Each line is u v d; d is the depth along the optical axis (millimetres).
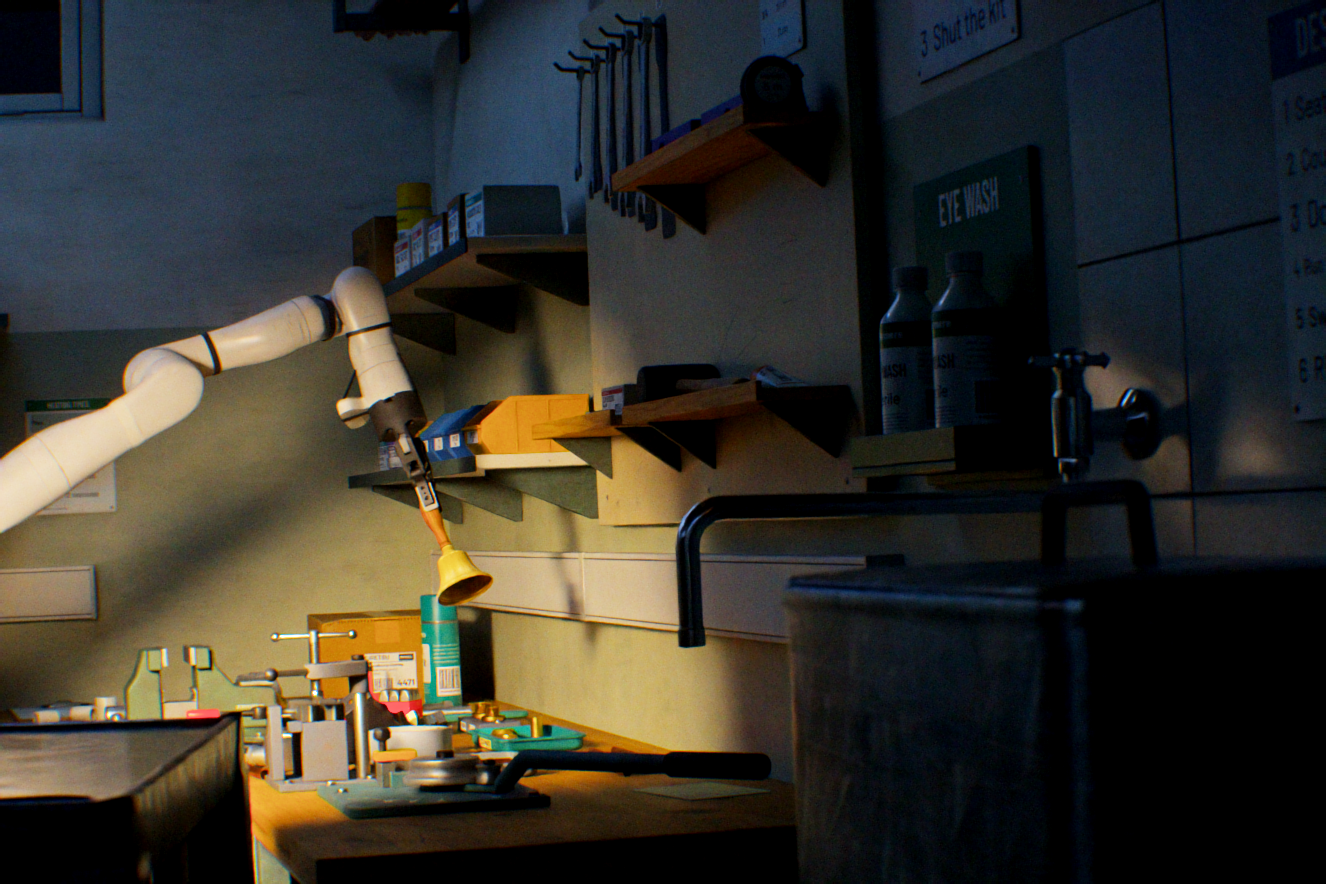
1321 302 1835
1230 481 1995
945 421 2382
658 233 3471
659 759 2854
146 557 4985
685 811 2849
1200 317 2033
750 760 2774
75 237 4965
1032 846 995
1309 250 1848
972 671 1050
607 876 2632
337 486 5088
